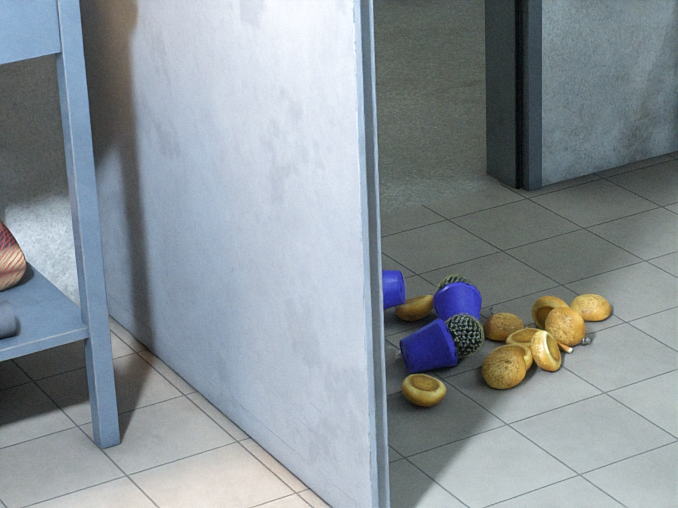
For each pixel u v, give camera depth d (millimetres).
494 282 3813
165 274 3433
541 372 3457
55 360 3581
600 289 3763
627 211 4112
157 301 3495
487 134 4299
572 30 4166
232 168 3085
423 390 3337
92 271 3147
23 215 3663
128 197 3503
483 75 4965
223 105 3061
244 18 2925
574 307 3640
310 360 2997
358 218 2753
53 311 3247
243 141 3027
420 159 4440
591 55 4213
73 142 3057
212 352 3328
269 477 3160
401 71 5021
